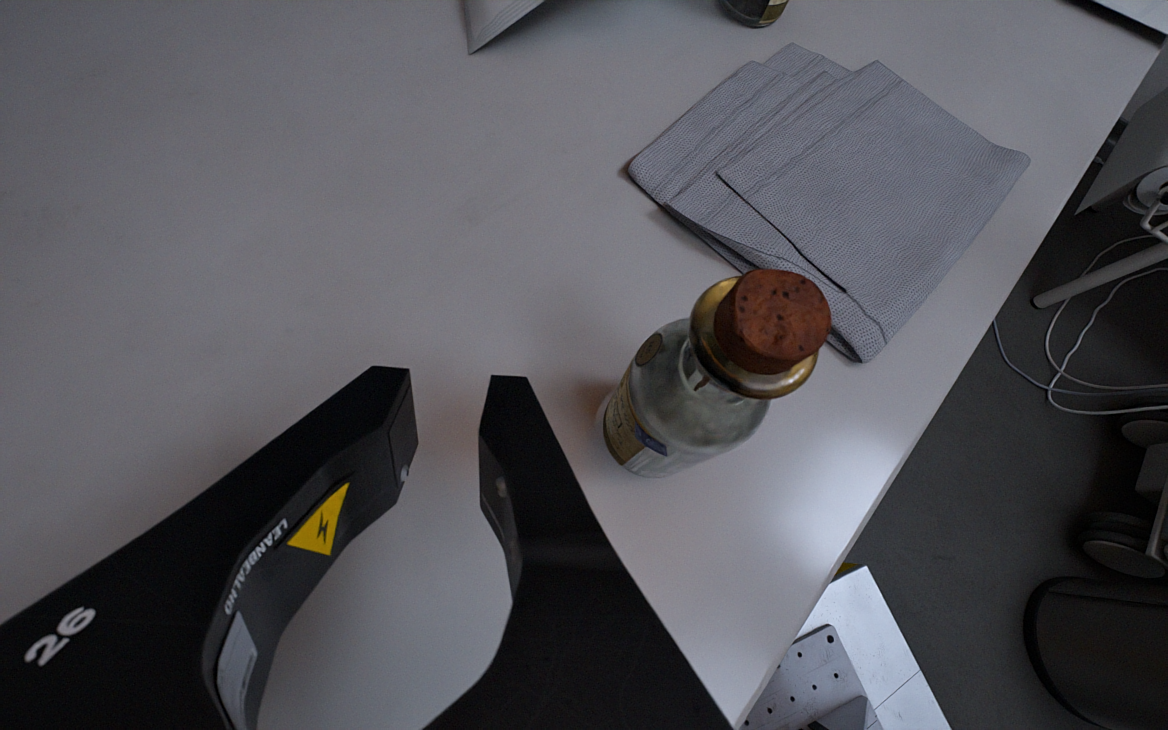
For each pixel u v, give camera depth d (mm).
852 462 228
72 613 63
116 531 191
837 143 286
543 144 277
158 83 267
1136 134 1182
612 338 239
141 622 64
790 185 272
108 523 191
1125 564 1050
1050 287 1380
